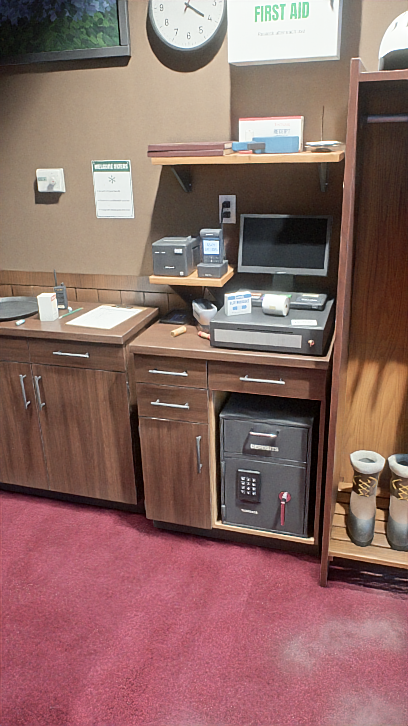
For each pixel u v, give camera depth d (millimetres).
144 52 2283
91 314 2579
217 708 1807
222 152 2120
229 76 2223
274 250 2286
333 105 2154
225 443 2300
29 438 2677
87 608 2203
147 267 2619
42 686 1898
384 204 2215
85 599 2246
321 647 2005
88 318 2525
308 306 2182
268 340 2065
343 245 1765
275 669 1930
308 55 1994
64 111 2467
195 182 2412
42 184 2594
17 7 2354
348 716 1769
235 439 2280
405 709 1784
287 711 1790
